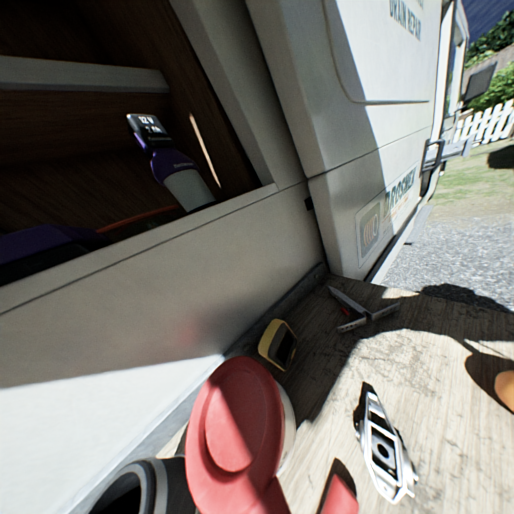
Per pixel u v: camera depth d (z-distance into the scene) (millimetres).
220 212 175
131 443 163
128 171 367
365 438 119
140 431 171
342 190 248
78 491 145
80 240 180
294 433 145
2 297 96
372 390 156
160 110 282
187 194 277
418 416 132
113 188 357
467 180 2097
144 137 229
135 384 157
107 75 204
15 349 103
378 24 232
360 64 216
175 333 172
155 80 234
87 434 140
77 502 138
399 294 241
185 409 190
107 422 148
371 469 107
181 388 193
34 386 113
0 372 102
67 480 138
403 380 154
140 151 372
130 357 149
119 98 230
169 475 126
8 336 100
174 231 149
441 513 96
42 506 131
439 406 132
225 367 172
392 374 162
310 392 174
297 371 198
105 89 210
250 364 164
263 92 188
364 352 189
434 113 1023
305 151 205
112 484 121
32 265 151
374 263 493
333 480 114
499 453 105
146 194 398
